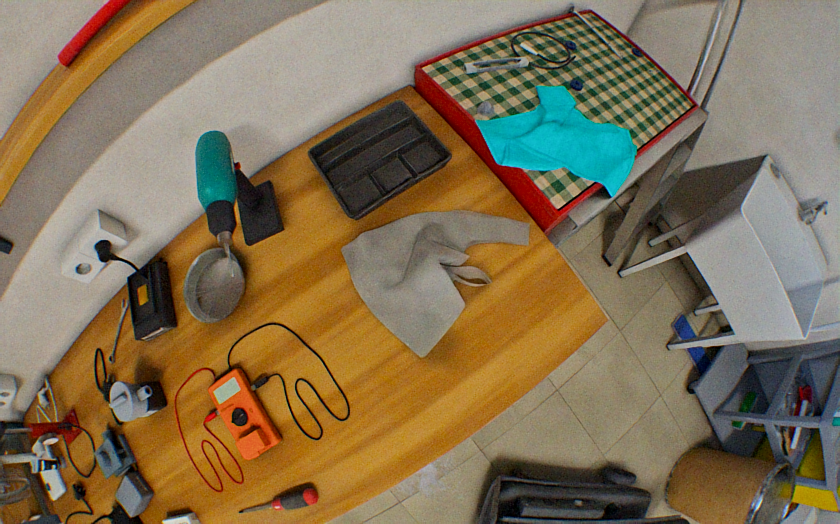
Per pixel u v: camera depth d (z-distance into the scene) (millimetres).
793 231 743
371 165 622
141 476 455
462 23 622
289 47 446
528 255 609
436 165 616
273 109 542
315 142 669
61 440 445
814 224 691
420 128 658
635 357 1426
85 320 534
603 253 1564
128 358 533
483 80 649
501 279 597
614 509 983
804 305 693
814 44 350
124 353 535
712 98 899
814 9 263
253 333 562
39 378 463
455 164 657
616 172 584
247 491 479
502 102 632
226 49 371
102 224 395
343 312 576
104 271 502
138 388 456
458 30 637
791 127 627
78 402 487
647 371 1407
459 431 526
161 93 348
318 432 519
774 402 844
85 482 423
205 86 399
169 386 524
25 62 118
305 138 669
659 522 859
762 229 887
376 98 700
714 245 874
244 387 511
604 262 1552
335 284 589
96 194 372
